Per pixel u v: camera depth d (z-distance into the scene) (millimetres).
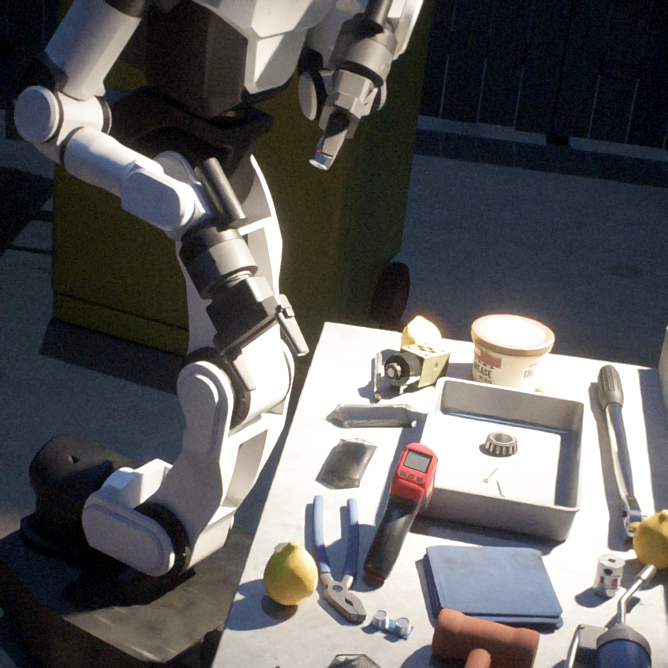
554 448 2052
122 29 2124
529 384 2193
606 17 5800
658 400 2224
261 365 2513
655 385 2268
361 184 3759
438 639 1593
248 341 2089
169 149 2414
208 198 2085
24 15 6094
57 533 2859
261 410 2549
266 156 3718
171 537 2682
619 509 1932
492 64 5934
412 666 1599
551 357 2321
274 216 2504
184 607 2751
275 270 2509
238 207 2057
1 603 2882
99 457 2820
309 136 3652
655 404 2211
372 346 2294
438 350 2190
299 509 1858
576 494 1866
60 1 3794
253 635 1621
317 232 3739
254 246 2508
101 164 2135
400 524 1732
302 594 1648
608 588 1745
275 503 1865
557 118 5995
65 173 3973
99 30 2112
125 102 2424
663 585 1785
